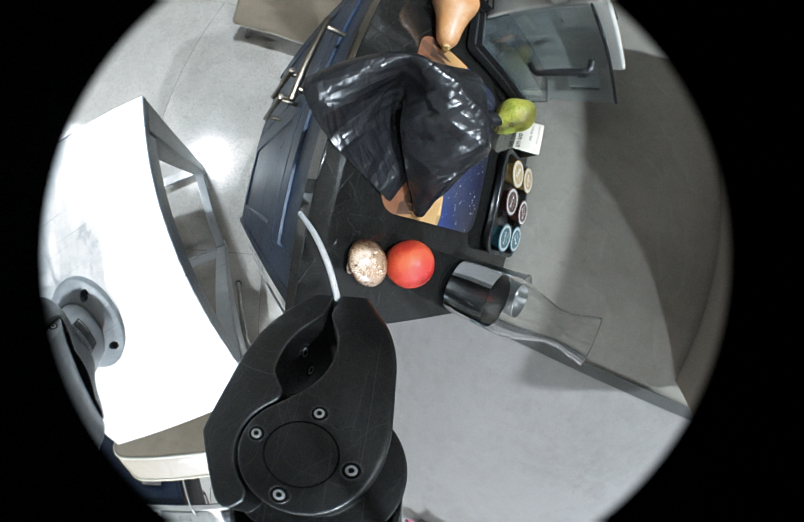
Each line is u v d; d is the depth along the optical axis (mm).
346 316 118
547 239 438
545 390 393
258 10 420
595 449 253
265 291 1071
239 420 57
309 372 114
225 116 732
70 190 71
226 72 650
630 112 254
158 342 164
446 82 150
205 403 207
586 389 322
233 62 646
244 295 1007
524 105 290
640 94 219
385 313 307
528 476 347
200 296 207
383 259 241
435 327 652
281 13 460
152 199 139
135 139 110
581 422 306
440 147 195
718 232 120
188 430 280
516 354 464
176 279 171
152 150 139
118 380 125
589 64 166
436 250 335
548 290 428
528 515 286
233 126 770
